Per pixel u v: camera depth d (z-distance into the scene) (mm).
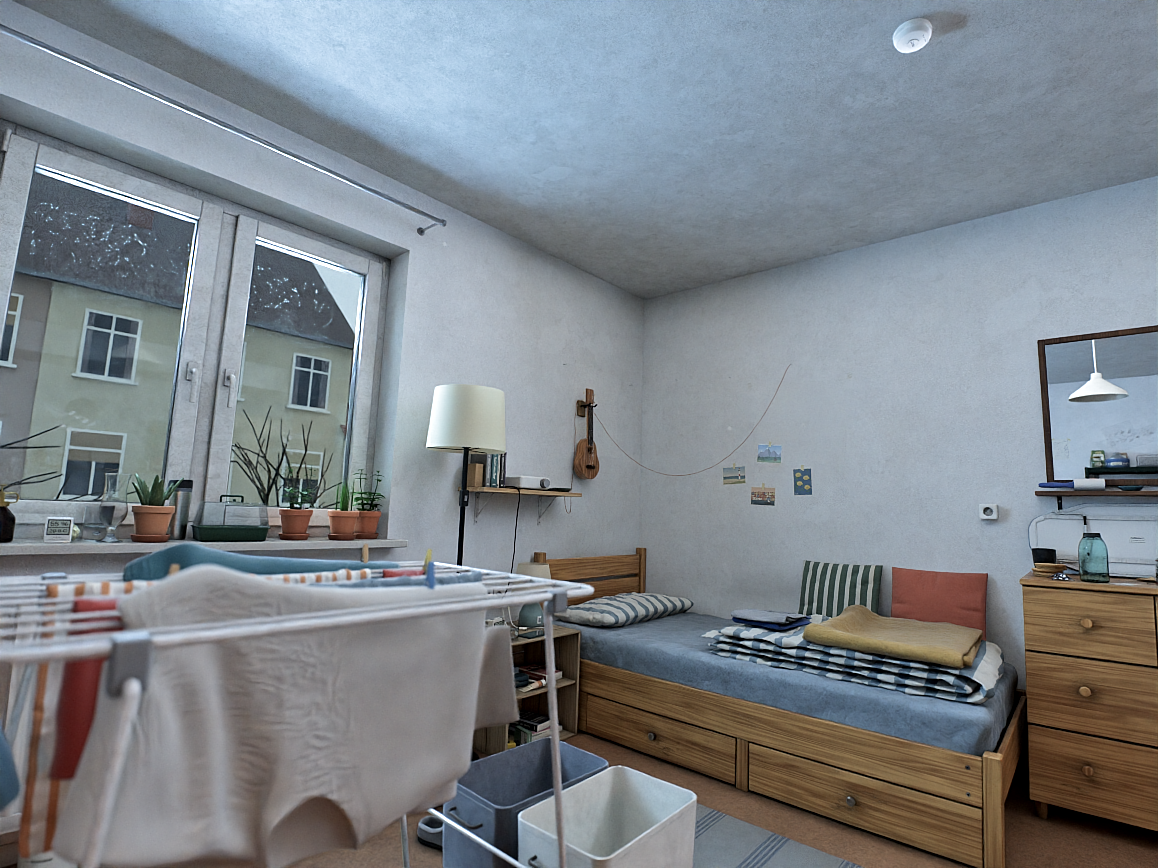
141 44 1846
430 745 870
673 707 2465
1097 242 2459
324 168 2220
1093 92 1906
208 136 2066
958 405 2742
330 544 2221
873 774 1938
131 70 1894
